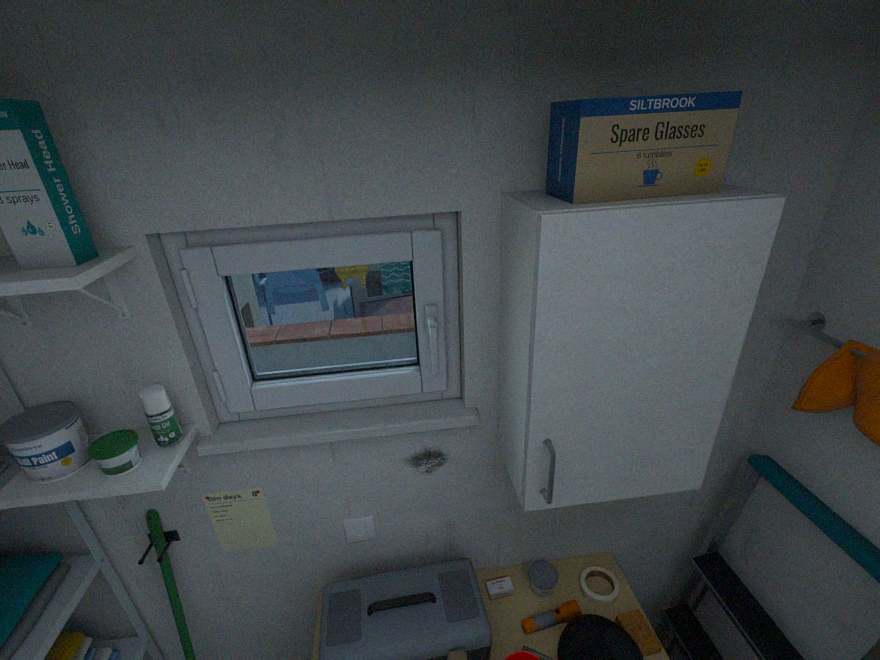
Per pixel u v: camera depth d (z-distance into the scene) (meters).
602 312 0.755
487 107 0.805
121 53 0.712
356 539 1.234
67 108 0.735
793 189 0.940
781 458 1.146
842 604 1.019
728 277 0.753
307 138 0.795
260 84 0.751
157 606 1.278
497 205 0.885
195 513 1.143
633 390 0.836
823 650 1.079
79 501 1.086
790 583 1.156
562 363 0.791
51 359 0.921
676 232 0.706
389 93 0.778
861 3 0.799
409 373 1.060
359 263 0.928
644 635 1.146
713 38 0.797
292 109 0.772
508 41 0.764
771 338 1.105
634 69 0.805
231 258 0.894
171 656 1.383
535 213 0.690
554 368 0.794
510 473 1.031
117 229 0.825
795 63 0.831
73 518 1.053
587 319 0.758
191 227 0.838
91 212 0.808
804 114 0.874
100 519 1.117
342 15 0.722
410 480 1.176
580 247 0.699
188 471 1.076
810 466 1.066
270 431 1.048
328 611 1.084
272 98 0.762
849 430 0.964
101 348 0.922
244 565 1.245
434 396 1.121
